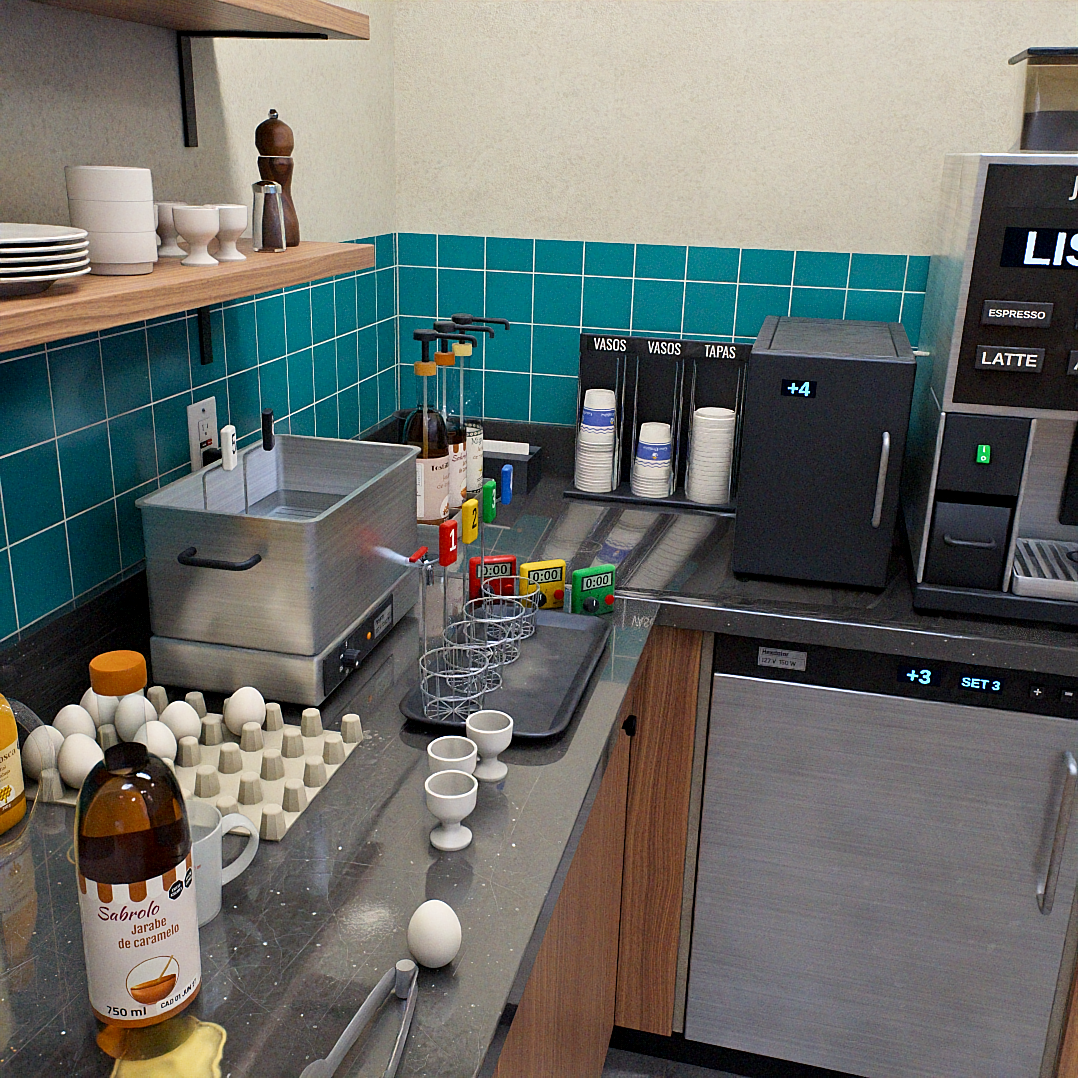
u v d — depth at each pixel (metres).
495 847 1.098
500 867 1.068
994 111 1.993
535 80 2.160
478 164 2.232
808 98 2.057
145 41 1.430
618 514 2.111
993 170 1.491
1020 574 1.647
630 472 2.183
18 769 1.105
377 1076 0.828
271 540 1.277
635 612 1.665
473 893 1.030
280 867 1.060
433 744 1.164
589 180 2.191
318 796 1.175
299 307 1.913
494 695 1.388
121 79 1.390
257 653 1.328
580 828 1.176
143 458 1.509
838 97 2.044
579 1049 1.622
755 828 1.829
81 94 1.321
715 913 1.895
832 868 1.817
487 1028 0.875
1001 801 1.716
